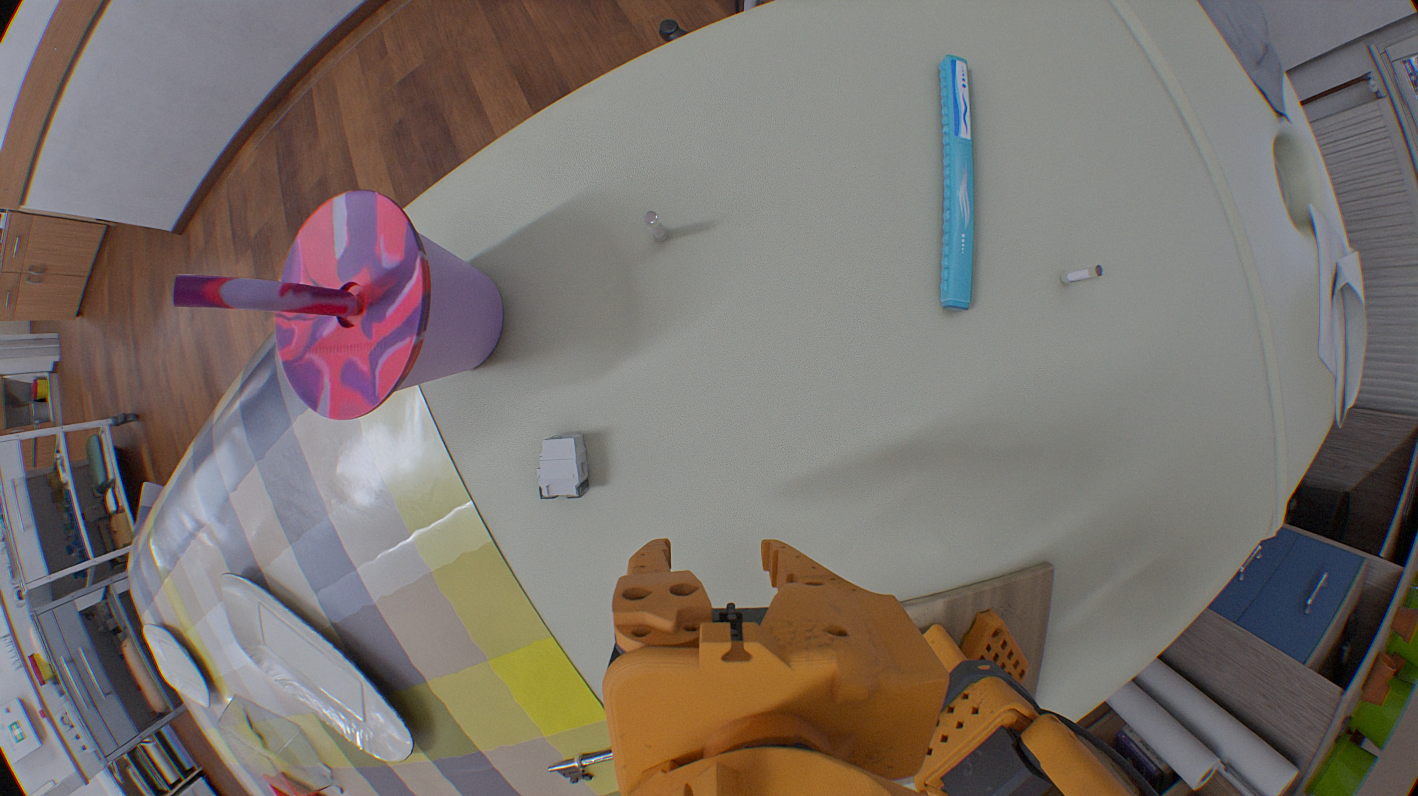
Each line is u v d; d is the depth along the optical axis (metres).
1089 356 0.226
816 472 0.236
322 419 0.244
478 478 0.243
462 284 0.184
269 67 0.738
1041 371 0.228
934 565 0.238
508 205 0.231
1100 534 0.234
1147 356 0.224
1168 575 0.234
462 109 0.867
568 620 0.248
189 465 0.261
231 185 0.897
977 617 0.228
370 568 0.250
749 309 0.231
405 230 0.139
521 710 0.254
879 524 0.237
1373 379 0.483
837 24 0.217
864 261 0.227
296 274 0.144
